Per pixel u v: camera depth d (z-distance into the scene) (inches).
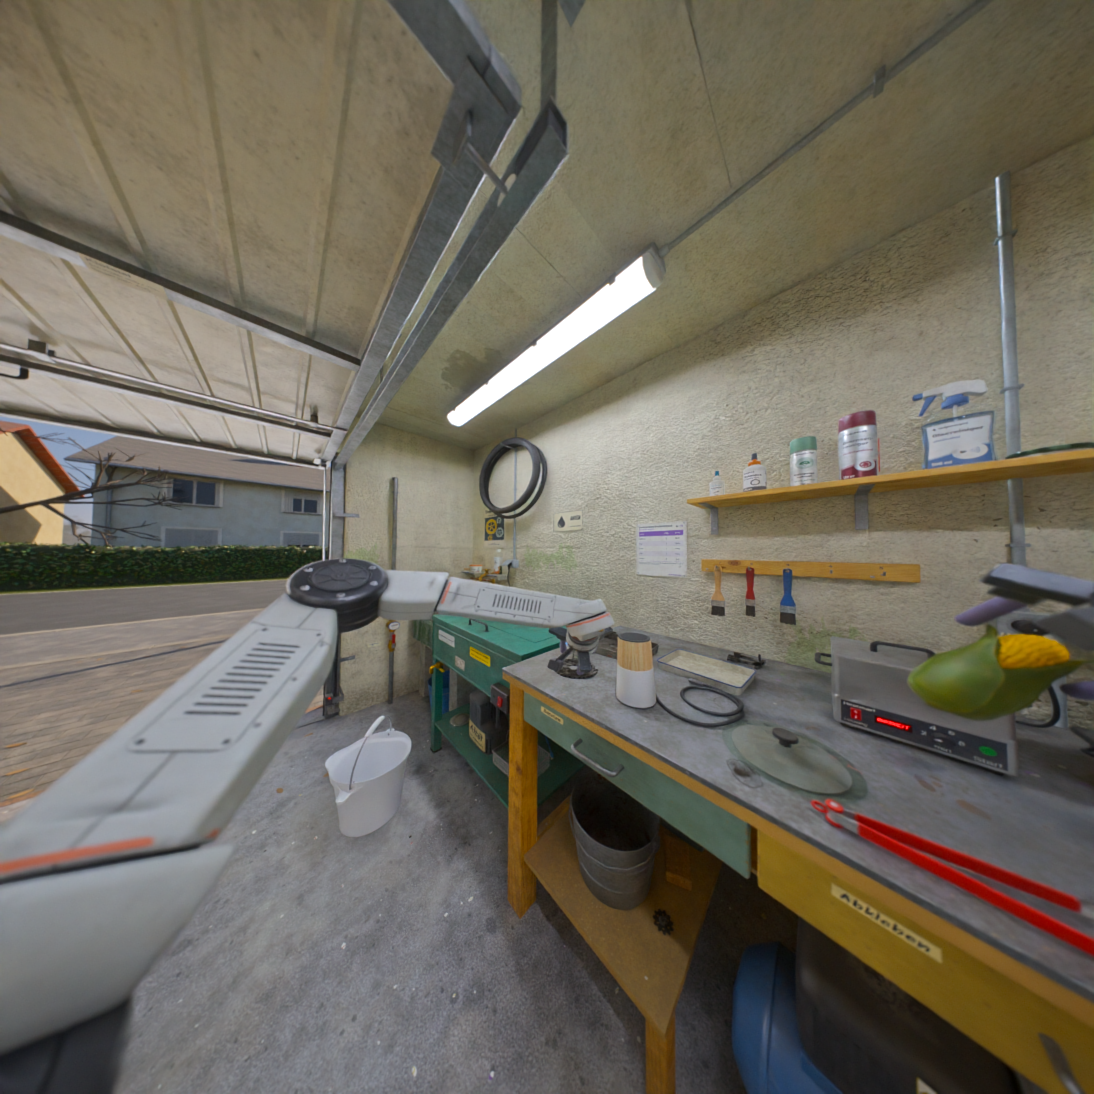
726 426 38.11
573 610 18.55
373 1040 21.71
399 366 28.45
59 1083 4.29
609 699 24.56
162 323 26.33
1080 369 21.16
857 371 29.49
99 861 5.57
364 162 15.31
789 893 13.65
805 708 23.30
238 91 12.96
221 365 32.33
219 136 14.34
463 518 86.33
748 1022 17.98
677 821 17.53
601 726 21.24
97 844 5.62
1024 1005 9.34
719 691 25.58
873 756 17.87
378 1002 23.53
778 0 16.03
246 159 15.22
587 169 23.16
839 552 30.05
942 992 10.49
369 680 67.91
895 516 27.33
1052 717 20.35
